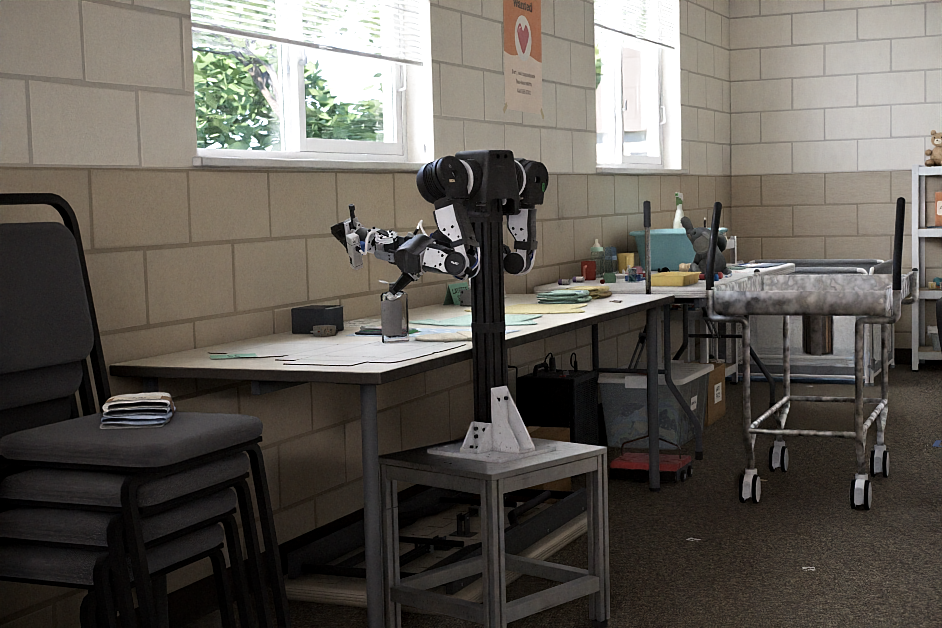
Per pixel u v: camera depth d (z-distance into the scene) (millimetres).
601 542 3693
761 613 3813
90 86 3479
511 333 4025
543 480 3515
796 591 4012
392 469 3608
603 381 6296
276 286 4259
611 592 4047
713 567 4288
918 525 4756
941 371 8654
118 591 2627
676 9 8225
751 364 8345
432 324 4340
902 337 9031
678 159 8295
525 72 6059
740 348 9191
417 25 5228
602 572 3700
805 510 5016
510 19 5901
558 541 4517
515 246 3717
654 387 5356
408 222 5061
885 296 4822
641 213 7603
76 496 2687
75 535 2695
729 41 9363
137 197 3646
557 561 4403
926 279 8944
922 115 8871
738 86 9318
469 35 5531
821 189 9157
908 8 8852
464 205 3566
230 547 3037
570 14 6565
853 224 9096
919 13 8829
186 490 2745
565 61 6509
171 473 2721
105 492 2659
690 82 8463
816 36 9090
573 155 6621
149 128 3689
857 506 5059
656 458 5379
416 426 5134
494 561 3390
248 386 4126
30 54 3284
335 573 4083
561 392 5667
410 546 4456
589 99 6819
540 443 3773
